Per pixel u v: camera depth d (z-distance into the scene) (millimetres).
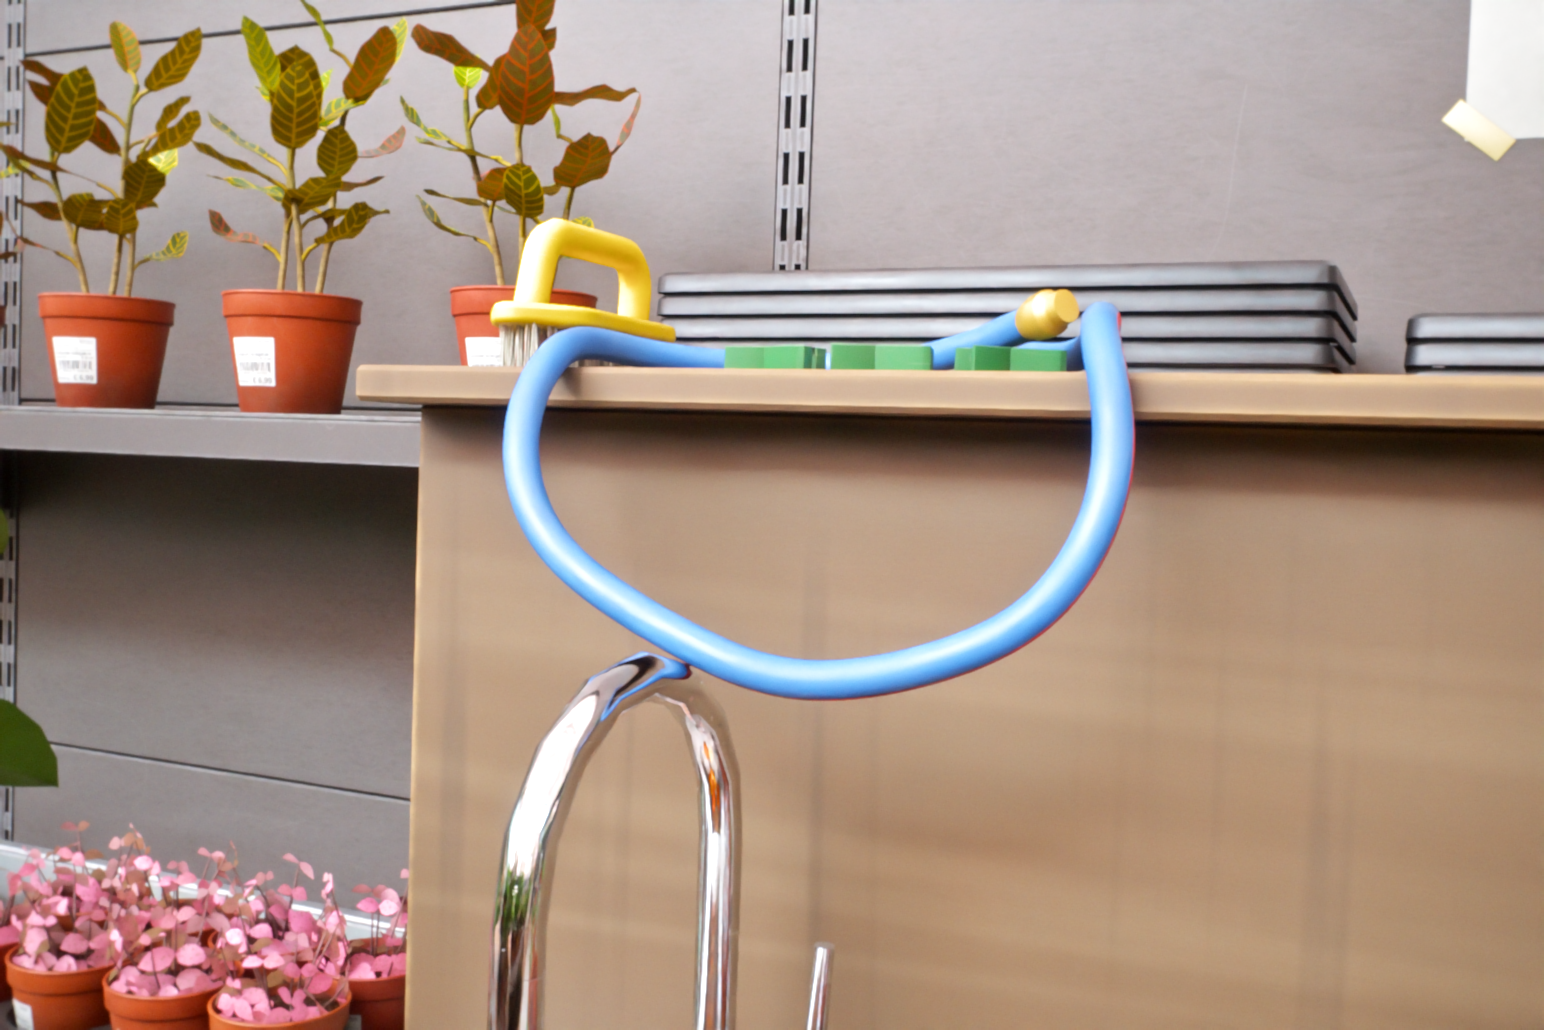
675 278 1063
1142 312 1072
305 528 1577
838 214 1318
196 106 1626
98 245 1691
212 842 1640
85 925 1273
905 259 1293
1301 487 666
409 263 1512
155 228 1655
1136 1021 702
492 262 1470
